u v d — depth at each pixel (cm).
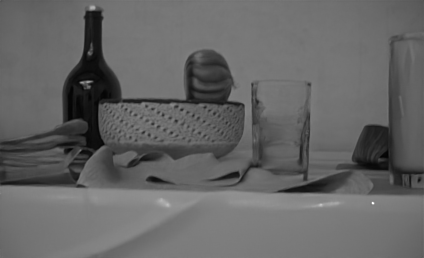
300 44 116.7
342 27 115.9
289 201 35.6
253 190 49.0
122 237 36.9
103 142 93.2
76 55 121.2
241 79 117.9
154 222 36.5
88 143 92.4
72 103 92.6
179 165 68.8
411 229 35.0
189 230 36.4
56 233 37.4
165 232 36.6
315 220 35.5
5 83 122.7
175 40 119.2
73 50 121.3
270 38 117.3
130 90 120.1
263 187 50.8
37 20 122.0
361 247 35.5
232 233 36.2
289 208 35.6
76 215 37.1
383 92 115.1
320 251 35.8
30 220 37.4
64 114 94.1
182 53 119.0
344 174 46.2
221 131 81.2
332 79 116.1
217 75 80.4
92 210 36.9
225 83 81.4
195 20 118.8
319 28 116.4
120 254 37.1
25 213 37.4
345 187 46.3
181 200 36.2
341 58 116.0
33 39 122.1
